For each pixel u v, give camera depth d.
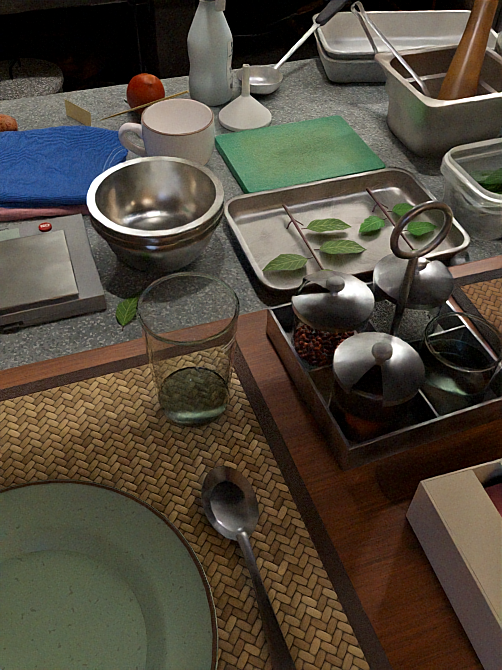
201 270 0.745
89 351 0.585
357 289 0.543
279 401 0.550
